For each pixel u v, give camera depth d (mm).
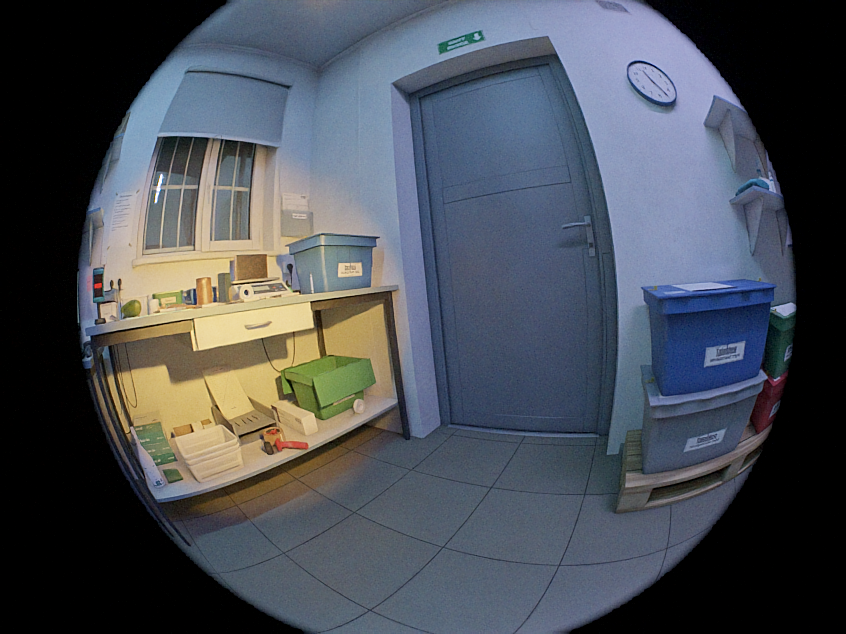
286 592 370
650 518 550
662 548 340
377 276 1658
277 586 385
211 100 1080
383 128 1560
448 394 1736
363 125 1635
